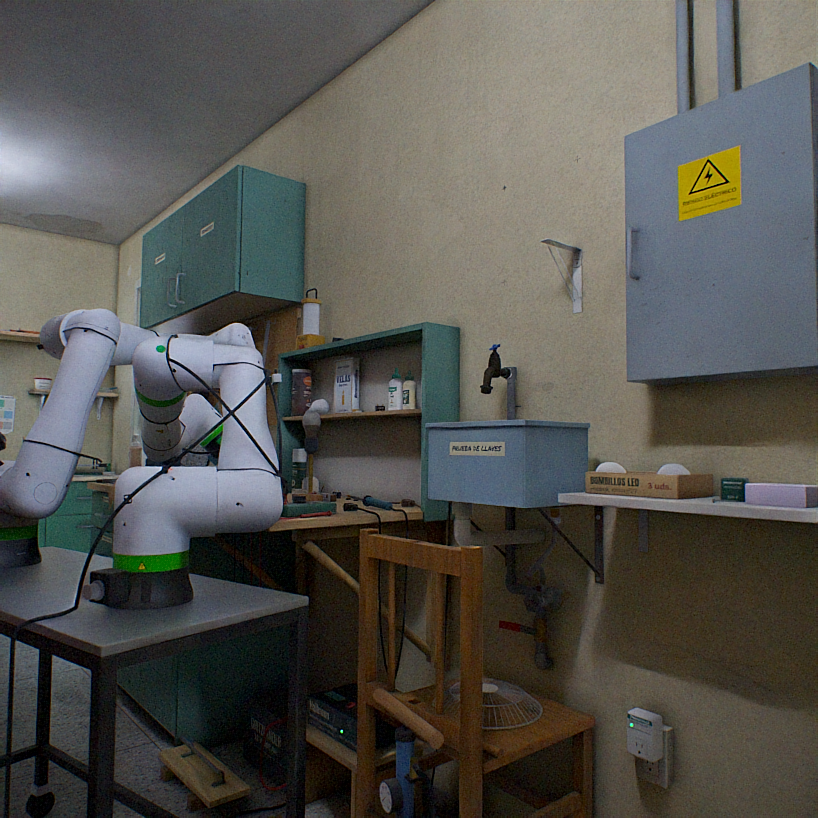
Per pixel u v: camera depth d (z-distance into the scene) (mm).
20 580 1425
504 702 1469
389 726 1805
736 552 1285
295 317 2614
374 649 1525
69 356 1558
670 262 1297
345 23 2183
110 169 3352
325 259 2502
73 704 2677
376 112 2287
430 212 2040
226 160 3237
